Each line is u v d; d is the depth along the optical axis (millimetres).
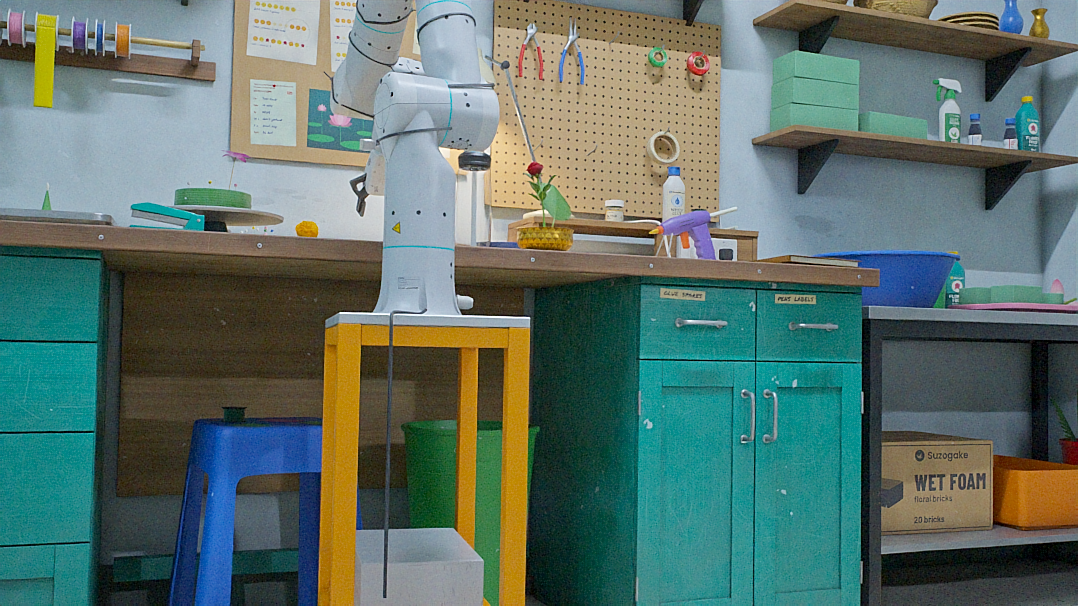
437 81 1787
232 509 1949
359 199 2423
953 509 2716
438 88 1773
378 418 2622
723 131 3044
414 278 1737
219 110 2528
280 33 2577
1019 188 3452
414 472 2270
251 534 2521
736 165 3056
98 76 2431
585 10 2870
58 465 1783
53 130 2392
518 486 1594
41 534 1770
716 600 2242
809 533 2341
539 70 2789
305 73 2597
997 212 3414
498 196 2758
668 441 2219
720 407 2268
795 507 2330
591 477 2401
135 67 2448
